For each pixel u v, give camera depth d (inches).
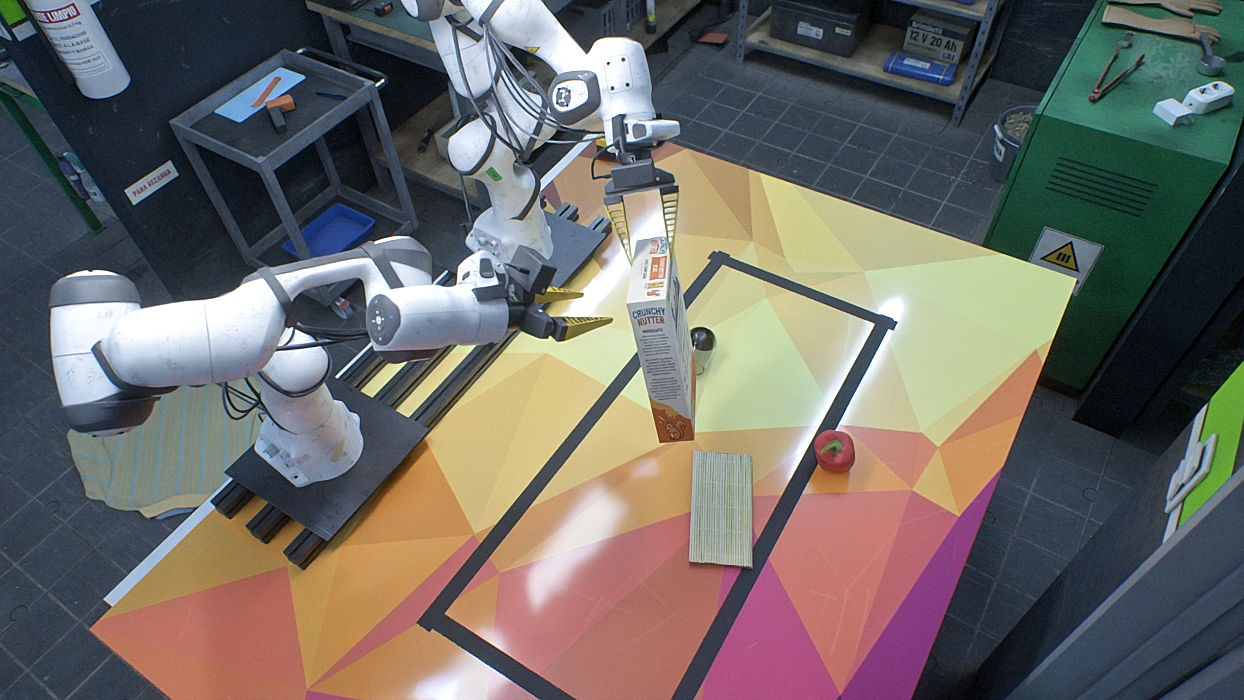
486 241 77.33
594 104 52.52
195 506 101.80
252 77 110.81
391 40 115.45
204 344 40.53
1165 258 86.41
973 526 60.59
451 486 65.01
